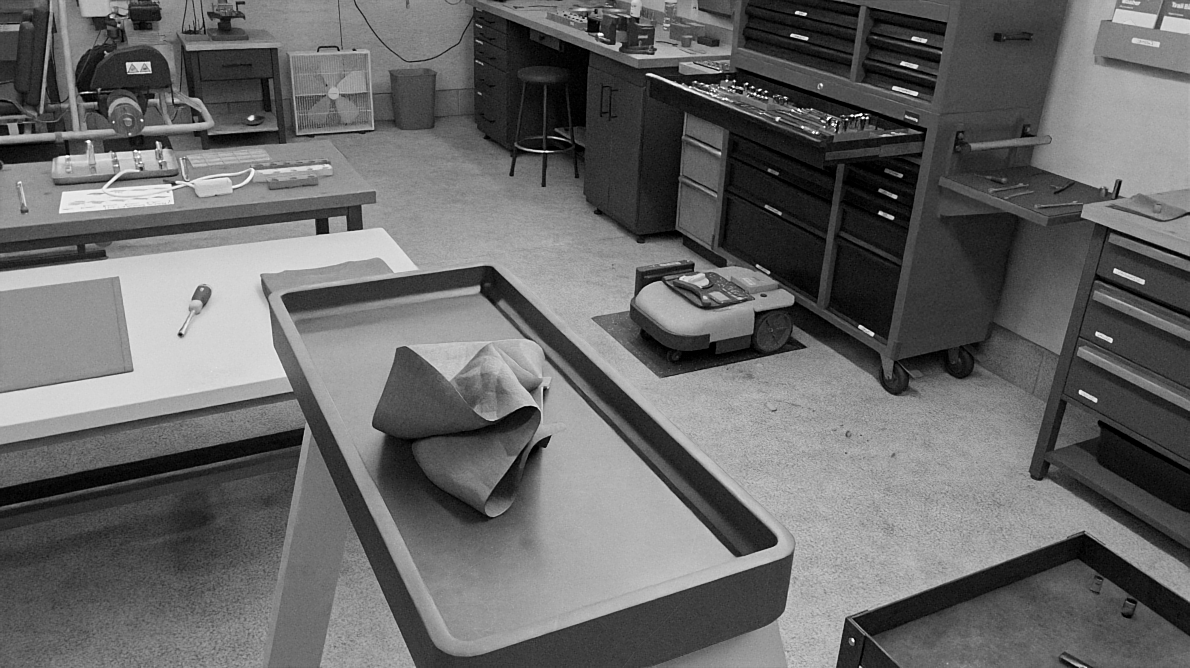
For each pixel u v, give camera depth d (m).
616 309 4.127
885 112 3.259
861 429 3.304
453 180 5.717
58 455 2.964
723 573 0.415
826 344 3.900
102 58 4.338
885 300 3.438
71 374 1.784
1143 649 1.234
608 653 0.400
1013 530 2.818
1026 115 3.231
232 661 2.236
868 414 3.399
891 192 3.323
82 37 5.916
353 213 2.578
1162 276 2.578
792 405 3.435
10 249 2.241
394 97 6.708
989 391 3.592
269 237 4.736
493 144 6.495
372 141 6.437
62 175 2.543
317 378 0.556
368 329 0.663
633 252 4.755
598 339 3.855
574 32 5.041
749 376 3.622
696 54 4.576
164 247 4.559
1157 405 2.649
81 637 2.285
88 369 1.805
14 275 2.196
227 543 2.619
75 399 1.714
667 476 0.515
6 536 2.607
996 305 3.555
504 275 0.708
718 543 0.466
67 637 2.283
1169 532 2.676
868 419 3.368
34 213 2.280
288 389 1.836
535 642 0.379
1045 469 3.046
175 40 6.152
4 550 2.555
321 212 2.538
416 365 0.479
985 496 2.970
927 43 3.087
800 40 4.010
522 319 0.682
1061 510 2.919
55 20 5.819
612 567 0.446
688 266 4.097
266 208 2.437
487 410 0.475
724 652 0.458
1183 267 2.492
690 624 0.417
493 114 6.250
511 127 6.101
